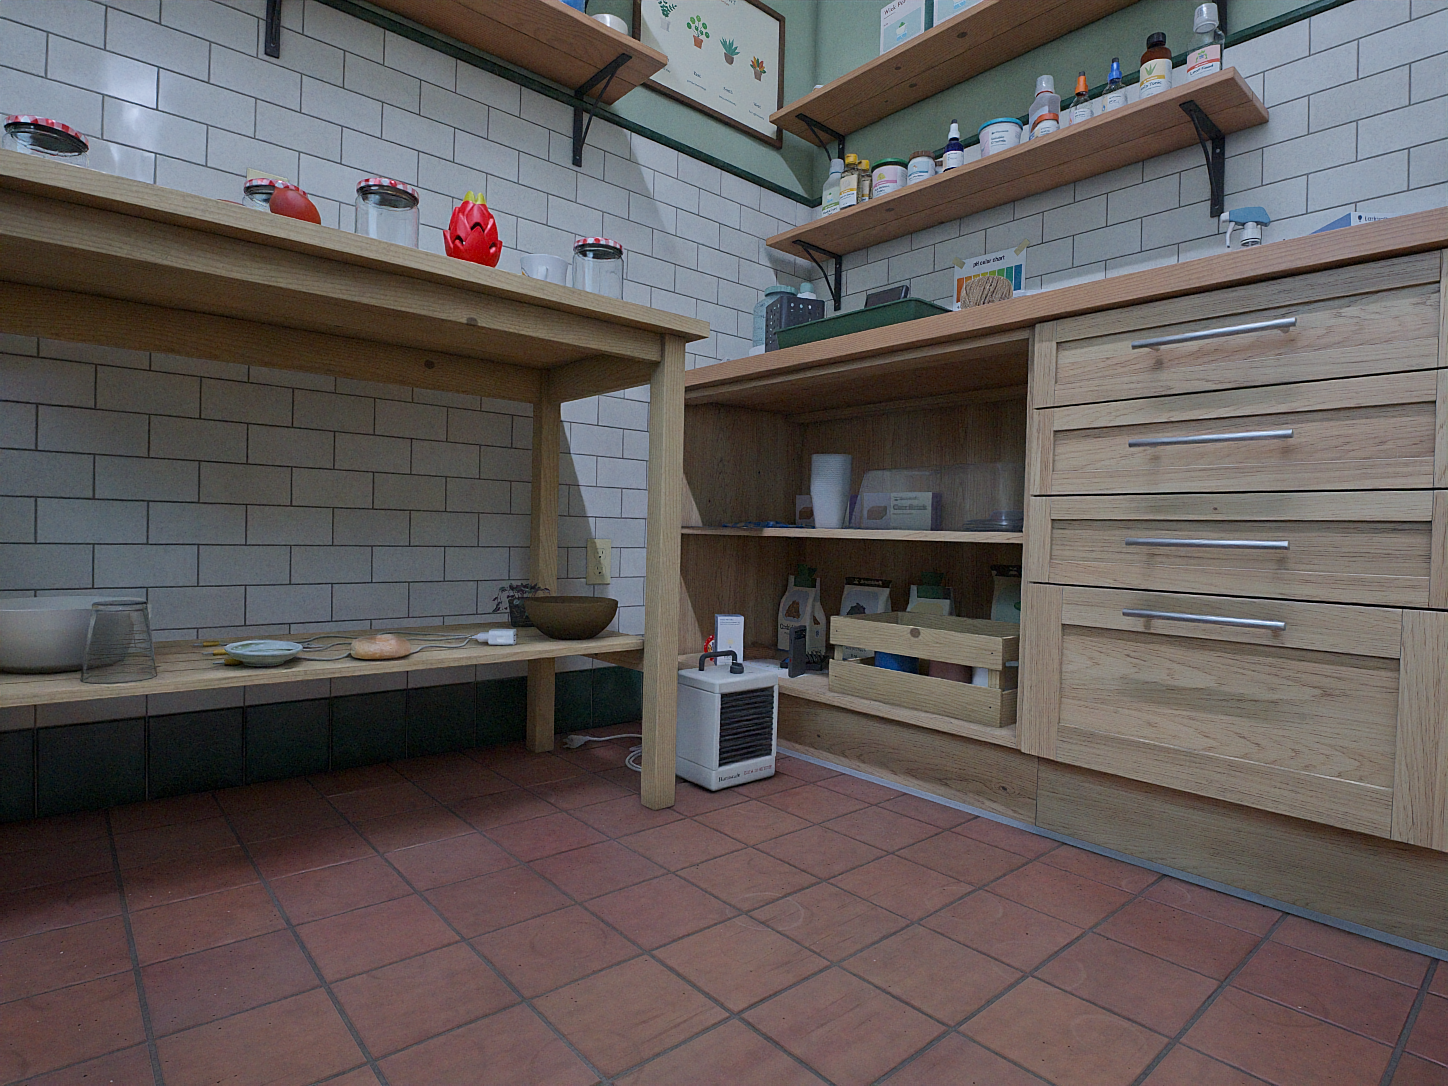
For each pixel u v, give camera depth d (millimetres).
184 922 958
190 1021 767
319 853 1177
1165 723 1129
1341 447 974
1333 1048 766
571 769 1631
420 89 1638
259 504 1470
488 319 1179
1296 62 1478
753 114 2257
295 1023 772
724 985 863
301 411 1511
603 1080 710
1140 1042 775
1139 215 1700
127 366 1328
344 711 1577
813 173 2434
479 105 1722
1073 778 1288
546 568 1741
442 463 1697
